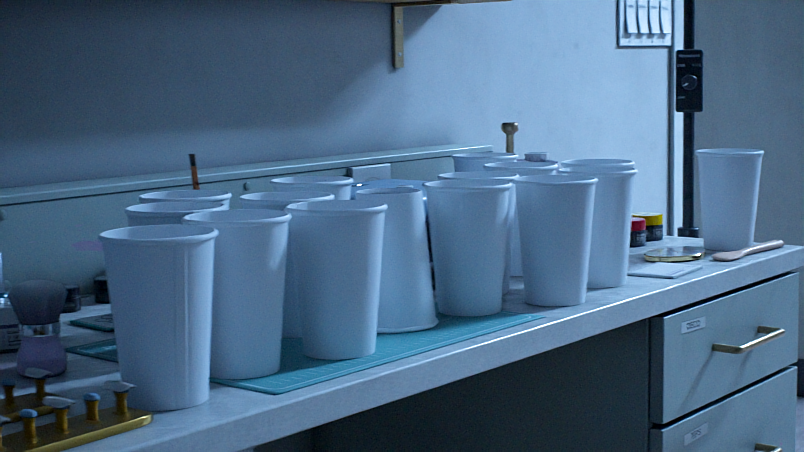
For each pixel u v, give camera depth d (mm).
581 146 2425
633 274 1541
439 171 1967
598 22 2444
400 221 1229
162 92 1646
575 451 1551
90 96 1560
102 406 990
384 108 1982
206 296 983
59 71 1524
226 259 1042
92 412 917
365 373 1081
